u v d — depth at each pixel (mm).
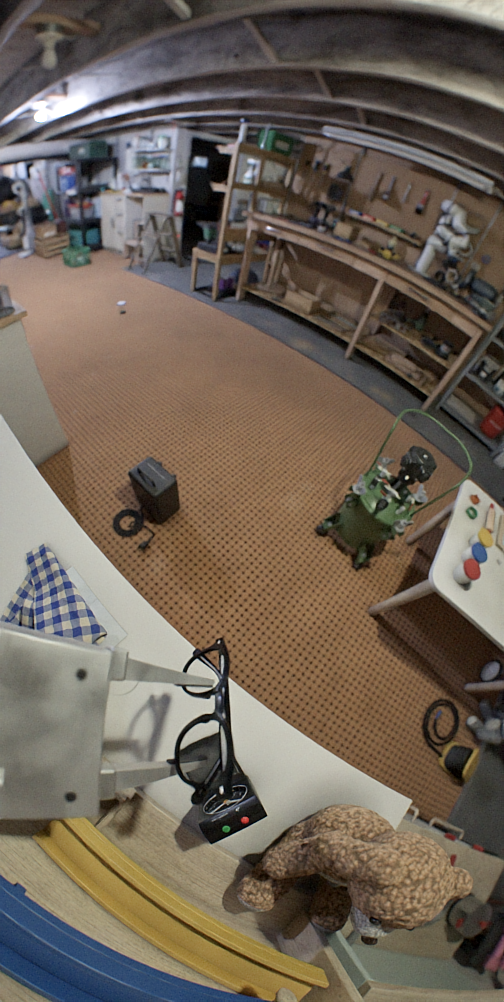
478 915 247
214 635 1049
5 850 88
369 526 1119
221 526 1277
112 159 1862
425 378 2137
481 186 871
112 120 1195
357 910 114
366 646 1159
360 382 2169
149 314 2056
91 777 101
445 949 223
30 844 110
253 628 1097
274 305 2616
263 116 1155
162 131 1545
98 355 1667
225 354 1934
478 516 1002
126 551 1117
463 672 1184
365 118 754
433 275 1787
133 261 2749
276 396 1806
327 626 1167
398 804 279
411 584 1360
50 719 99
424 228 1531
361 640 1167
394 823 264
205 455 1444
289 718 955
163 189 2094
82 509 1149
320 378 2040
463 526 951
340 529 1272
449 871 119
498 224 1161
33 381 904
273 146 1344
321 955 106
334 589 1256
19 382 850
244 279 2332
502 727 943
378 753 938
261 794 265
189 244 3519
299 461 1570
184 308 2208
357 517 1141
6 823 111
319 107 806
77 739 105
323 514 1436
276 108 888
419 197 1362
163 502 1084
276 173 2763
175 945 90
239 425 1601
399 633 1219
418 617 1280
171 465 1369
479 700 1124
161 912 111
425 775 909
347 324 2351
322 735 943
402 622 1249
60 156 1639
